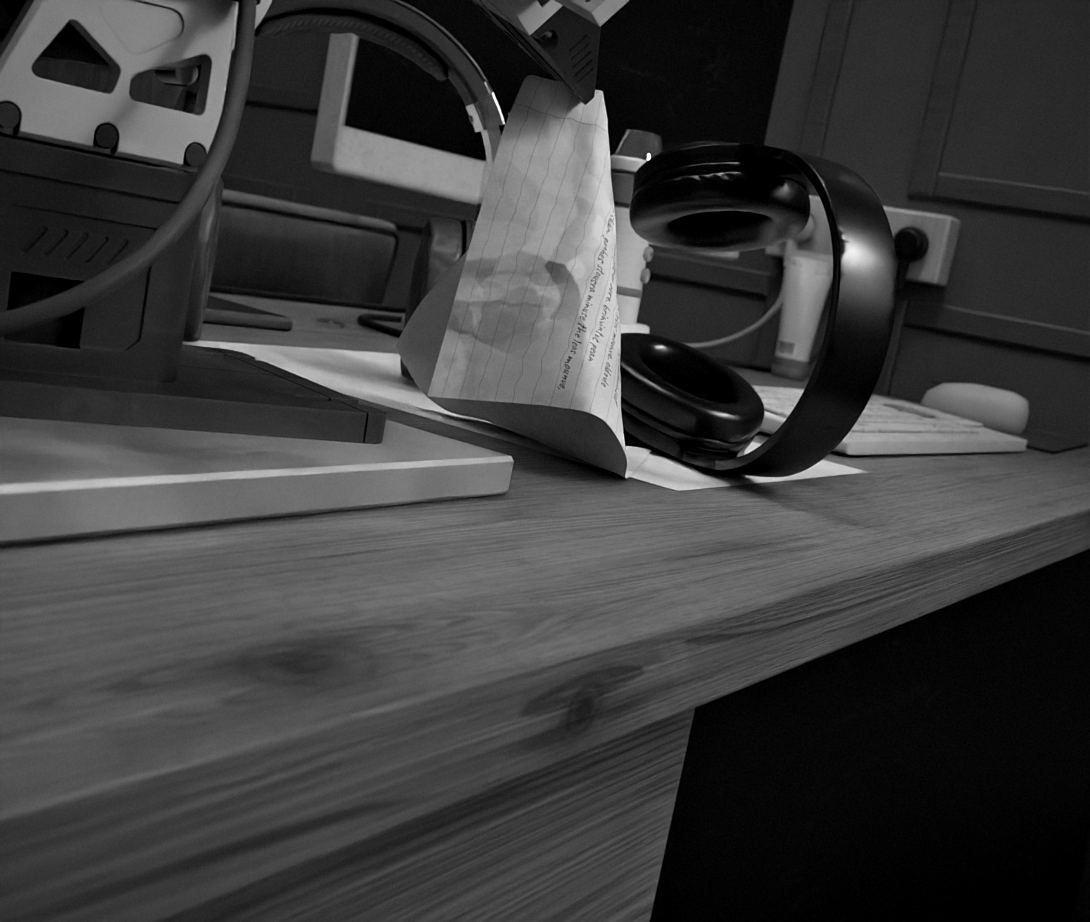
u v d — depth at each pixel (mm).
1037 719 1426
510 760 289
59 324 404
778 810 1591
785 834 1587
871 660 1525
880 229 562
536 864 334
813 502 602
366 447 432
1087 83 1479
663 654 341
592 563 394
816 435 571
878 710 1522
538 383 529
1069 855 1410
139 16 392
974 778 1463
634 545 432
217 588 298
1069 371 1495
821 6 1646
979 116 1544
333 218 1446
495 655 288
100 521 318
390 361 855
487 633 303
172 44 401
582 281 550
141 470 335
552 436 582
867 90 1616
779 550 471
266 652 262
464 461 447
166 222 338
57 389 375
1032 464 1016
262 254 1349
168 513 336
